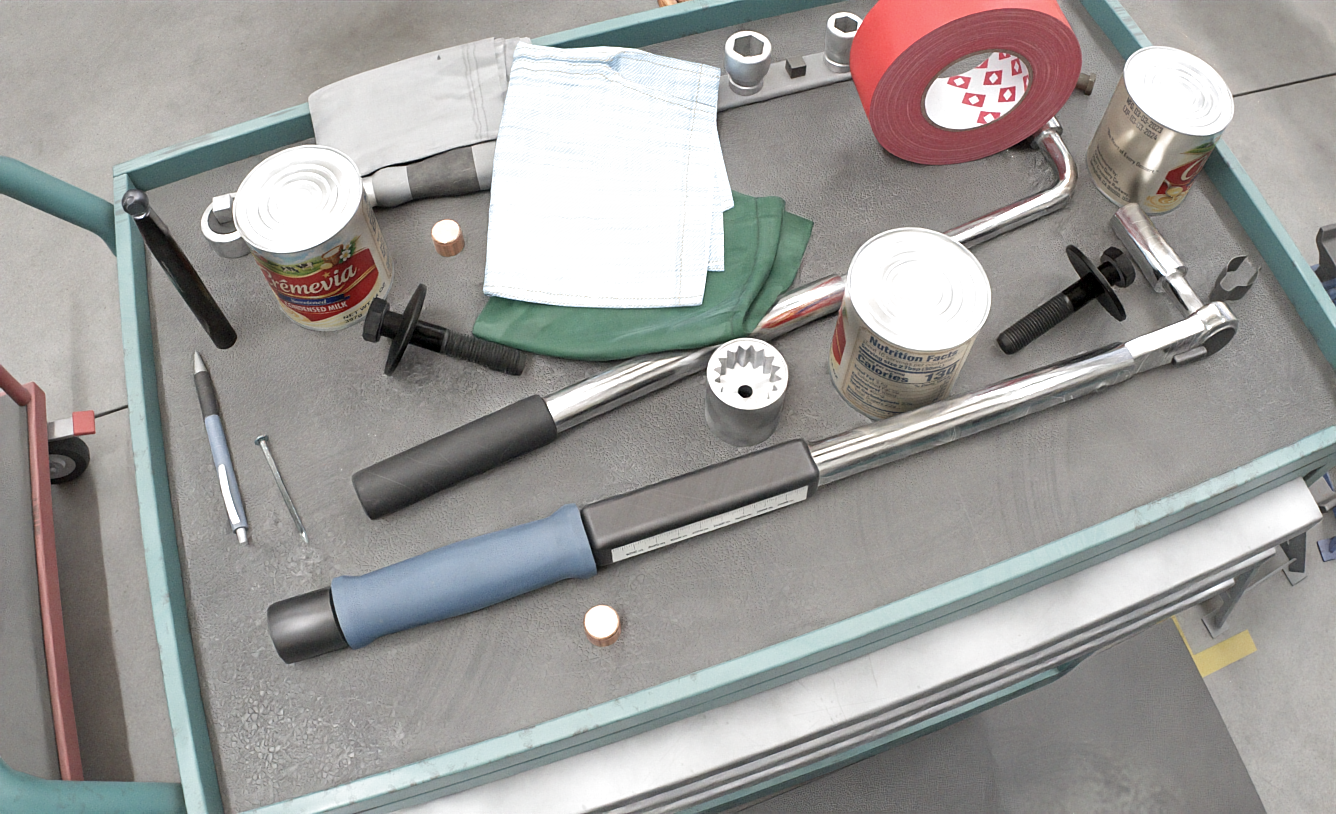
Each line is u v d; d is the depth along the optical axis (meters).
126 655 1.467
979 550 0.609
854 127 0.752
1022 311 0.681
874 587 0.600
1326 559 1.504
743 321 0.635
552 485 0.630
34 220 1.832
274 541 0.616
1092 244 0.706
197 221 0.723
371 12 2.044
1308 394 0.652
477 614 0.596
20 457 1.391
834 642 0.561
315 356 0.672
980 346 0.670
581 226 0.690
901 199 0.722
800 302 0.658
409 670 0.581
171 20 2.061
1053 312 0.652
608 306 0.673
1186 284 0.661
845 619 0.568
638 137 0.718
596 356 0.647
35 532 1.345
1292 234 1.788
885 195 0.724
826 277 0.670
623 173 0.709
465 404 0.655
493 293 0.671
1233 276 0.694
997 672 0.689
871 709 0.611
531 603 0.598
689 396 0.656
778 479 0.591
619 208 0.697
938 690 0.630
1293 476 0.649
